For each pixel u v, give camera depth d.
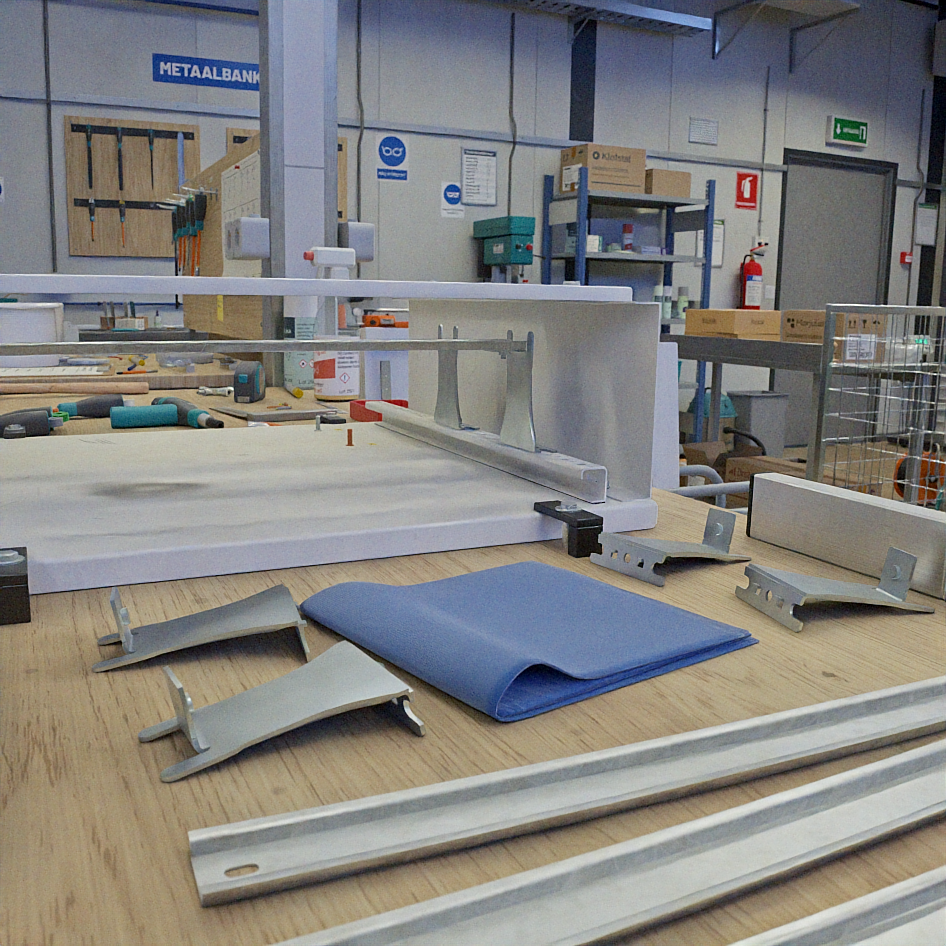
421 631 0.452
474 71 5.381
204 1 4.688
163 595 0.555
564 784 0.343
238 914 0.267
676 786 0.330
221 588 0.571
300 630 0.456
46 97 4.435
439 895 0.278
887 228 7.020
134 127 4.635
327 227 1.871
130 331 4.188
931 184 7.114
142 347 0.652
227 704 0.386
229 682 0.431
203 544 0.590
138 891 0.276
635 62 5.830
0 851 0.293
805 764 0.359
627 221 6.001
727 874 0.288
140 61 4.609
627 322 0.759
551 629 0.494
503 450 0.833
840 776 0.337
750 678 0.446
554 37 5.562
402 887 0.282
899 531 0.594
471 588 0.561
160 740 0.373
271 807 0.325
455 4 5.262
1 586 0.495
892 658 0.473
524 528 0.689
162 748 0.366
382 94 5.172
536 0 5.230
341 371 1.599
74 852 0.294
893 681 0.443
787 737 0.382
